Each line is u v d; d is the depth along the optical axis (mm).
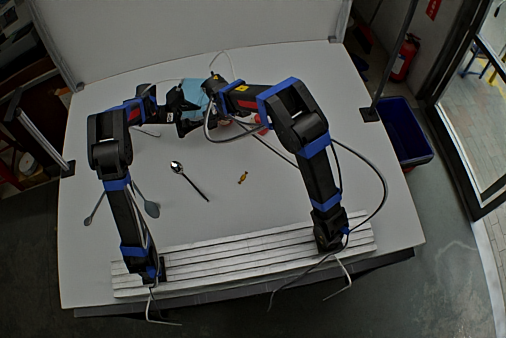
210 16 1030
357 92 1135
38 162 1748
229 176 1008
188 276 861
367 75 2288
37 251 1786
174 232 945
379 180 1008
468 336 1607
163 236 940
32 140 1540
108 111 596
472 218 1880
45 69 1132
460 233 1848
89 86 1160
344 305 1708
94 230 944
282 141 631
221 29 1103
